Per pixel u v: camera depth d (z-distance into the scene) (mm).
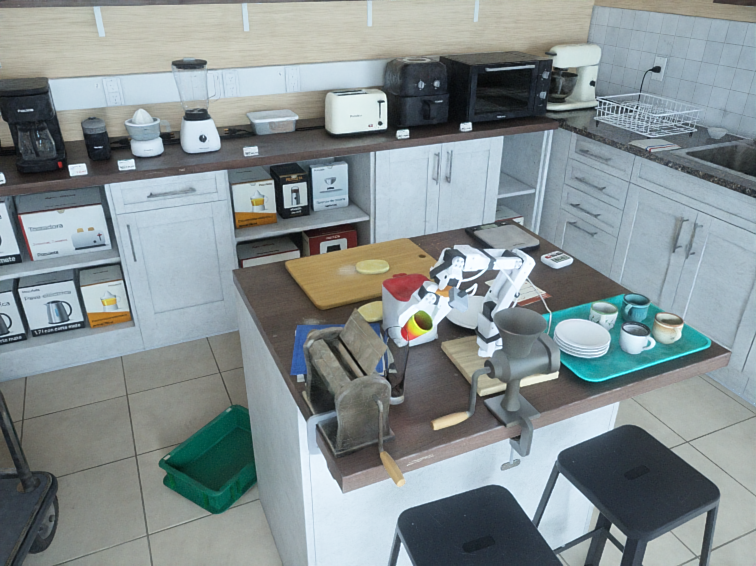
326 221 3065
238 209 2933
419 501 1604
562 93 3443
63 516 2117
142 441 2436
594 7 3704
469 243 1913
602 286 1675
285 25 3041
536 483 1792
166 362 2898
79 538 2039
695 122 3048
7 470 1816
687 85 3232
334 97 2882
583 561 1976
